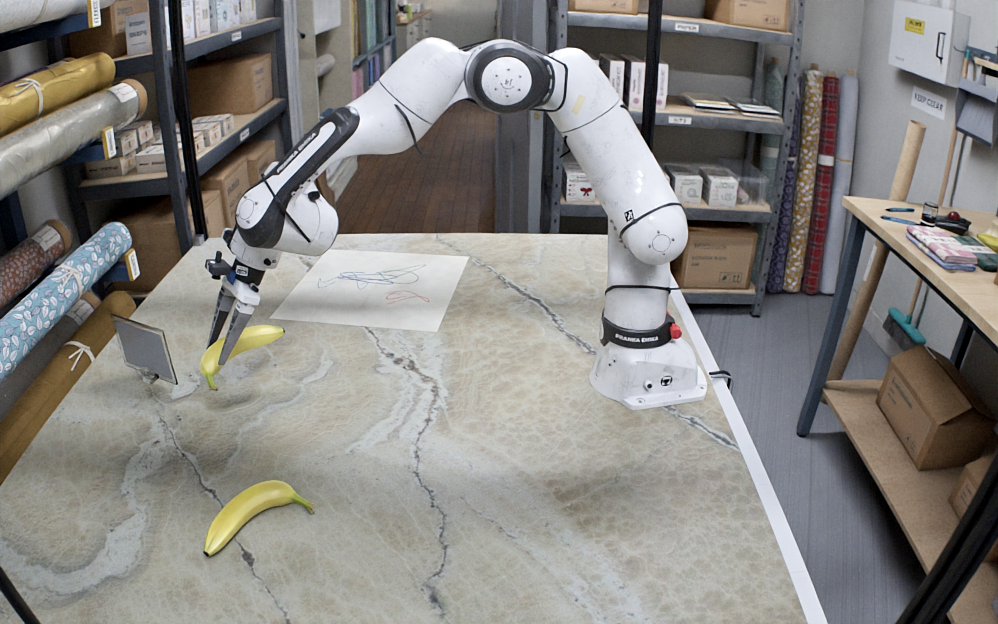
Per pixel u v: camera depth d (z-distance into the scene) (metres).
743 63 2.795
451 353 1.318
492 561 0.866
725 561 0.855
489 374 1.256
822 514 1.862
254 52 2.728
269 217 0.919
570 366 1.283
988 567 1.336
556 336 1.379
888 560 1.667
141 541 0.846
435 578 0.837
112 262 1.457
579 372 1.265
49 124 1.125
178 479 0.970
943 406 1.643
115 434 1.054
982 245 1.490
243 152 2.556
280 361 1.280
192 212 1.766
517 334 1.384
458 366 1.278
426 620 0.776
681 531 0.910
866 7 2.594
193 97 2.431
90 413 1.100
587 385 1.229
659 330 1.136
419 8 8.572
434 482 1.000
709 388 1.220
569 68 0.920
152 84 2.284
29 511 0.861
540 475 1.018
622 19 2.294
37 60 1.501
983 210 1.947
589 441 1.089
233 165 2.286
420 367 1.273
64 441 1.022
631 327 1.127
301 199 0.980
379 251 1.742
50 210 1.685
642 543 0.892
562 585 0.829
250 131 2.348
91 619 0.708
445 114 6.493
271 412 1.137
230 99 2.453
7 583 0.497
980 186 1.952
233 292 1.076
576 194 2.680
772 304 3.065
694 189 2.692
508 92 0.869
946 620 1.437
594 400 1.188
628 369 1.150
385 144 0.944
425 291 1.545
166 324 1.399
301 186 0.919
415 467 1.029
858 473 2.014
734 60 2.789
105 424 1.076
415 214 4.000
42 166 1.110
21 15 0.962
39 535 0.821
